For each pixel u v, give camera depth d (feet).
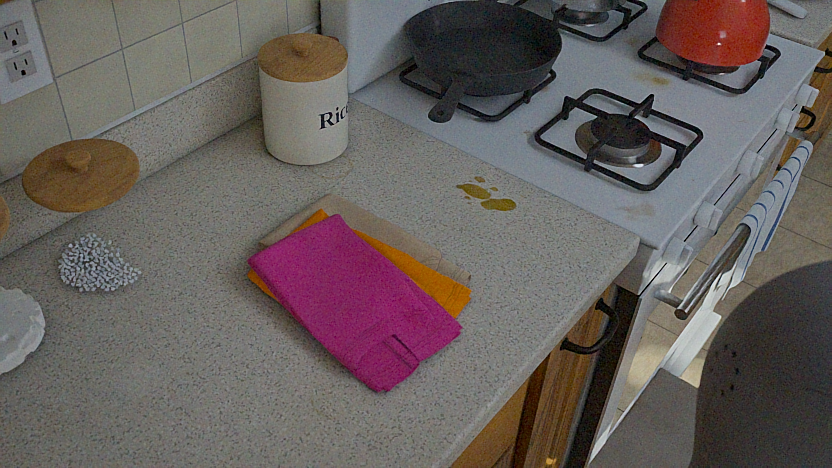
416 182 4.004
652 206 3.998
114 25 3.447
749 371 1.908
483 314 3.363
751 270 8.109
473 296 3.438
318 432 2.895
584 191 4.061
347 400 3.005
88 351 3.118
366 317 3.189
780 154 5.751
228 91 4.108
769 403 1.859
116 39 3.486
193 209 3.771
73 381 3.009
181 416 2.918
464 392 3.059
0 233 2.735
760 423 1.889
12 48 3.097
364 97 4.612
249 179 3.958
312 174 4.012
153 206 3.773
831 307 1.842
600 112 4.364
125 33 3.509
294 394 3.014
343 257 3.425
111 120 3.654
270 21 4.185
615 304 4.267
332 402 2.995
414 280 3.442
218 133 4.184
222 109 4.131
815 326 1.833
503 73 4.283
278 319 3.287
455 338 3.257
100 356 3.103
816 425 1.806
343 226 3.527
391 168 4.080
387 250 3.507
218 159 4.066
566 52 5.118
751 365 1.906
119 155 3.215
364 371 3.071
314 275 3.357
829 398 1.779
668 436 3.271
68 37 3.298
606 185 4.107
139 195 3.827
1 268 3.426
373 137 4.274
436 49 4.751
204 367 3.087
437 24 4.880
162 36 3.675
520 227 3.788
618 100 4.653
